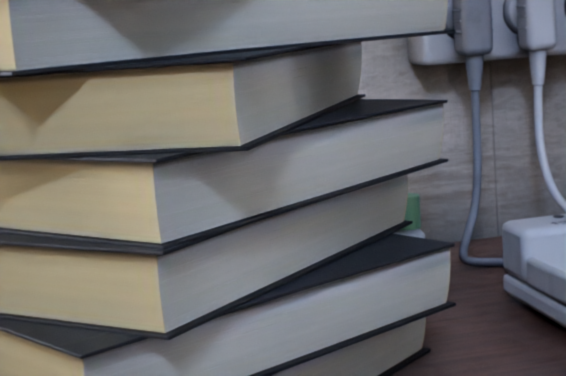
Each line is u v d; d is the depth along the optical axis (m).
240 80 0.406
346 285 0.493
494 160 0.867
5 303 0.456
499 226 0.876
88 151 0.421
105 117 0.416
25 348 0.437
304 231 0.495
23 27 0.399
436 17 0.506
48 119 0.423
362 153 0.510
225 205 0.435
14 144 0.430
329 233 0.515
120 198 0.416
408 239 0.553
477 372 0.547
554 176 0.880
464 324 0.631
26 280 0.446
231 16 0.446
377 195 0.554
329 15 0.472
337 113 0.519
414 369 0.559
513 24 0.807
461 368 0.555
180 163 0.413
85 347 0.404
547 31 0.787
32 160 0.445
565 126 0.876
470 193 0.866
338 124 0.492
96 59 0.415
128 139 0.415
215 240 0.436
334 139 0.491
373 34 0.488
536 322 0.623
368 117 0.515
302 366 0.492
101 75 0.414
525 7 0.786
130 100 0.412
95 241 0.425
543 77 0.802
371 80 0.835
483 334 0.609
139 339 0.412
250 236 0.458
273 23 0.457
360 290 0.500
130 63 0.418
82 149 0.421
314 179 0.482
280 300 0.467
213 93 0.402
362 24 0.483
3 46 0.406
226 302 0.445
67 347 0.405
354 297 0.497
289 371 0.484
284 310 0.469
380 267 0.507
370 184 0.512
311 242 0.501
